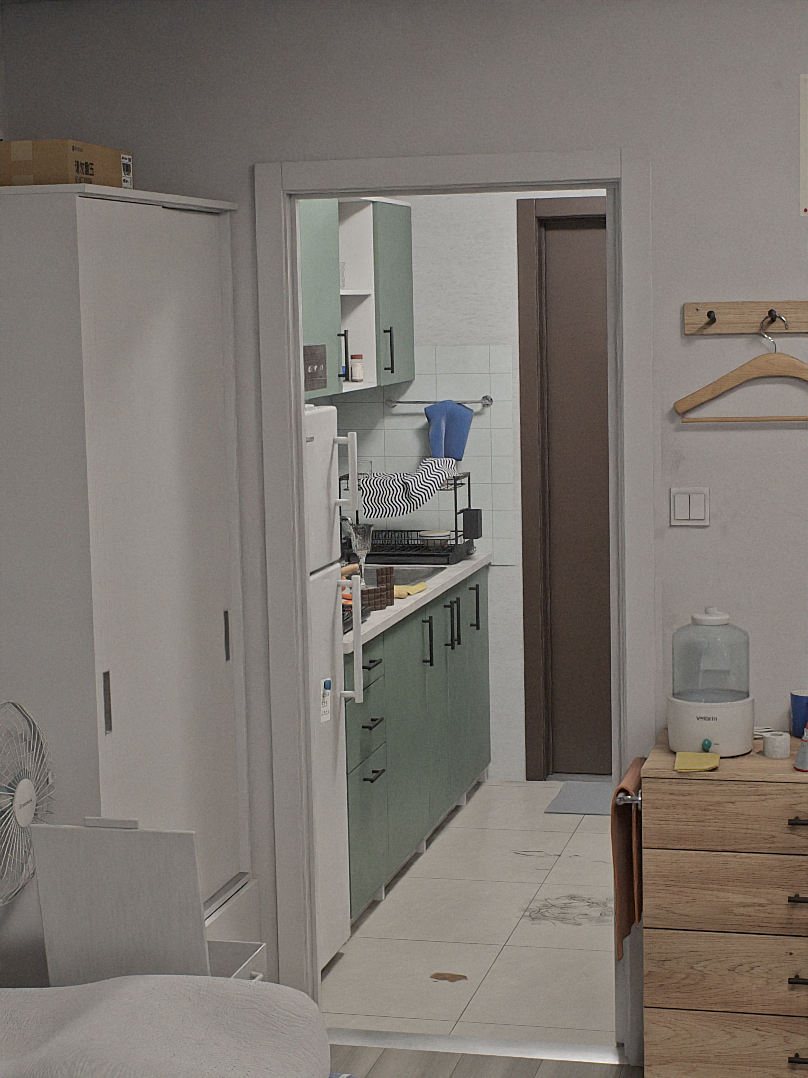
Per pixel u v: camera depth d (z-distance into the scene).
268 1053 3.175
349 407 7.453
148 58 4.674
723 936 4.155
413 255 7.331
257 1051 3.175
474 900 5.984
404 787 6.172
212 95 4.648
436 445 7.278
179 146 4.681
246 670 4.796
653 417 4.491
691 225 4.421
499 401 7.314
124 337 4.038
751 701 4.259
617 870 4.270
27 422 3.872
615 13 4.406
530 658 7.391
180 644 4.421
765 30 4.335
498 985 5.239
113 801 3.997
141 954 3.545
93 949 3.565
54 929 3.572
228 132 4.649
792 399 4.413
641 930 4.625
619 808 4.320
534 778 7.442
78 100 4.727
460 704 6.939
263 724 4.802
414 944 5.588
